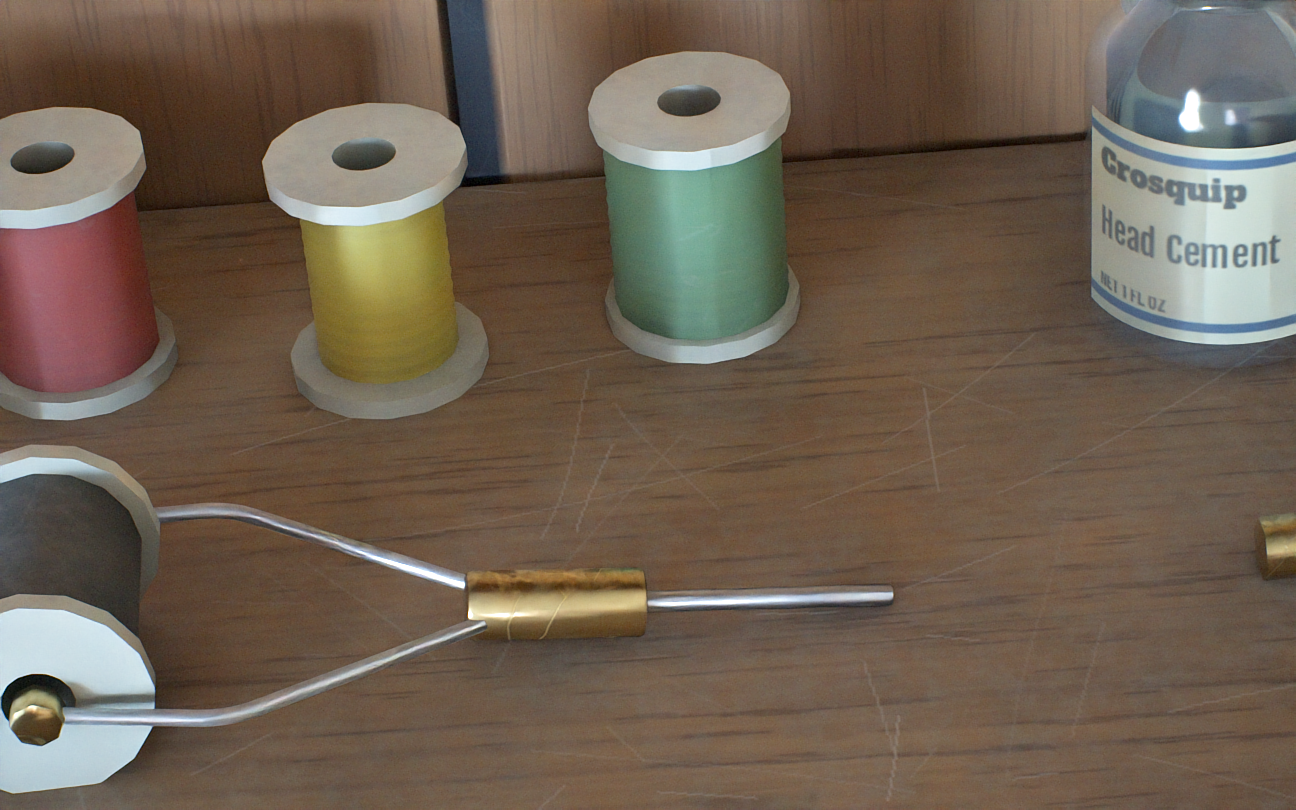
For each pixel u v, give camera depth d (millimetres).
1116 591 393
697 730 379
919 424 423
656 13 466
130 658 369
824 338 440
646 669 388
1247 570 395
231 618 401
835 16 467
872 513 409
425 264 427
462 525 412
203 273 463
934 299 445
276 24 465
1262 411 420
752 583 399
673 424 426
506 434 427
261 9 464
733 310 435
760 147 424
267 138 475
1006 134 478
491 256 461
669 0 465
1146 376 428
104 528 385
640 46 469
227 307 455
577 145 477
